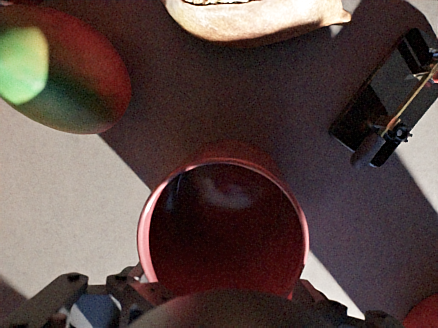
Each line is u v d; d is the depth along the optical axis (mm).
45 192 277
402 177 261
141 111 263
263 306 76
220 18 207
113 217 277
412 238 267
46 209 279
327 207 267
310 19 217
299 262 175
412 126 243
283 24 213
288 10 207
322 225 269
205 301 79
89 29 212
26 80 181
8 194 279
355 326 155
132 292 137
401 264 271
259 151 233
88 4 253
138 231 175
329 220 269
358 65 250
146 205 173
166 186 205
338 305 161
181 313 75
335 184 264
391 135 233
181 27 236
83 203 277
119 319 156
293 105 257
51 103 193
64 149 271
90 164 272
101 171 272
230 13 205
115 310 156
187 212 270
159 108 262
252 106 258
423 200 262
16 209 281
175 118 263
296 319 74
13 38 177
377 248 270
